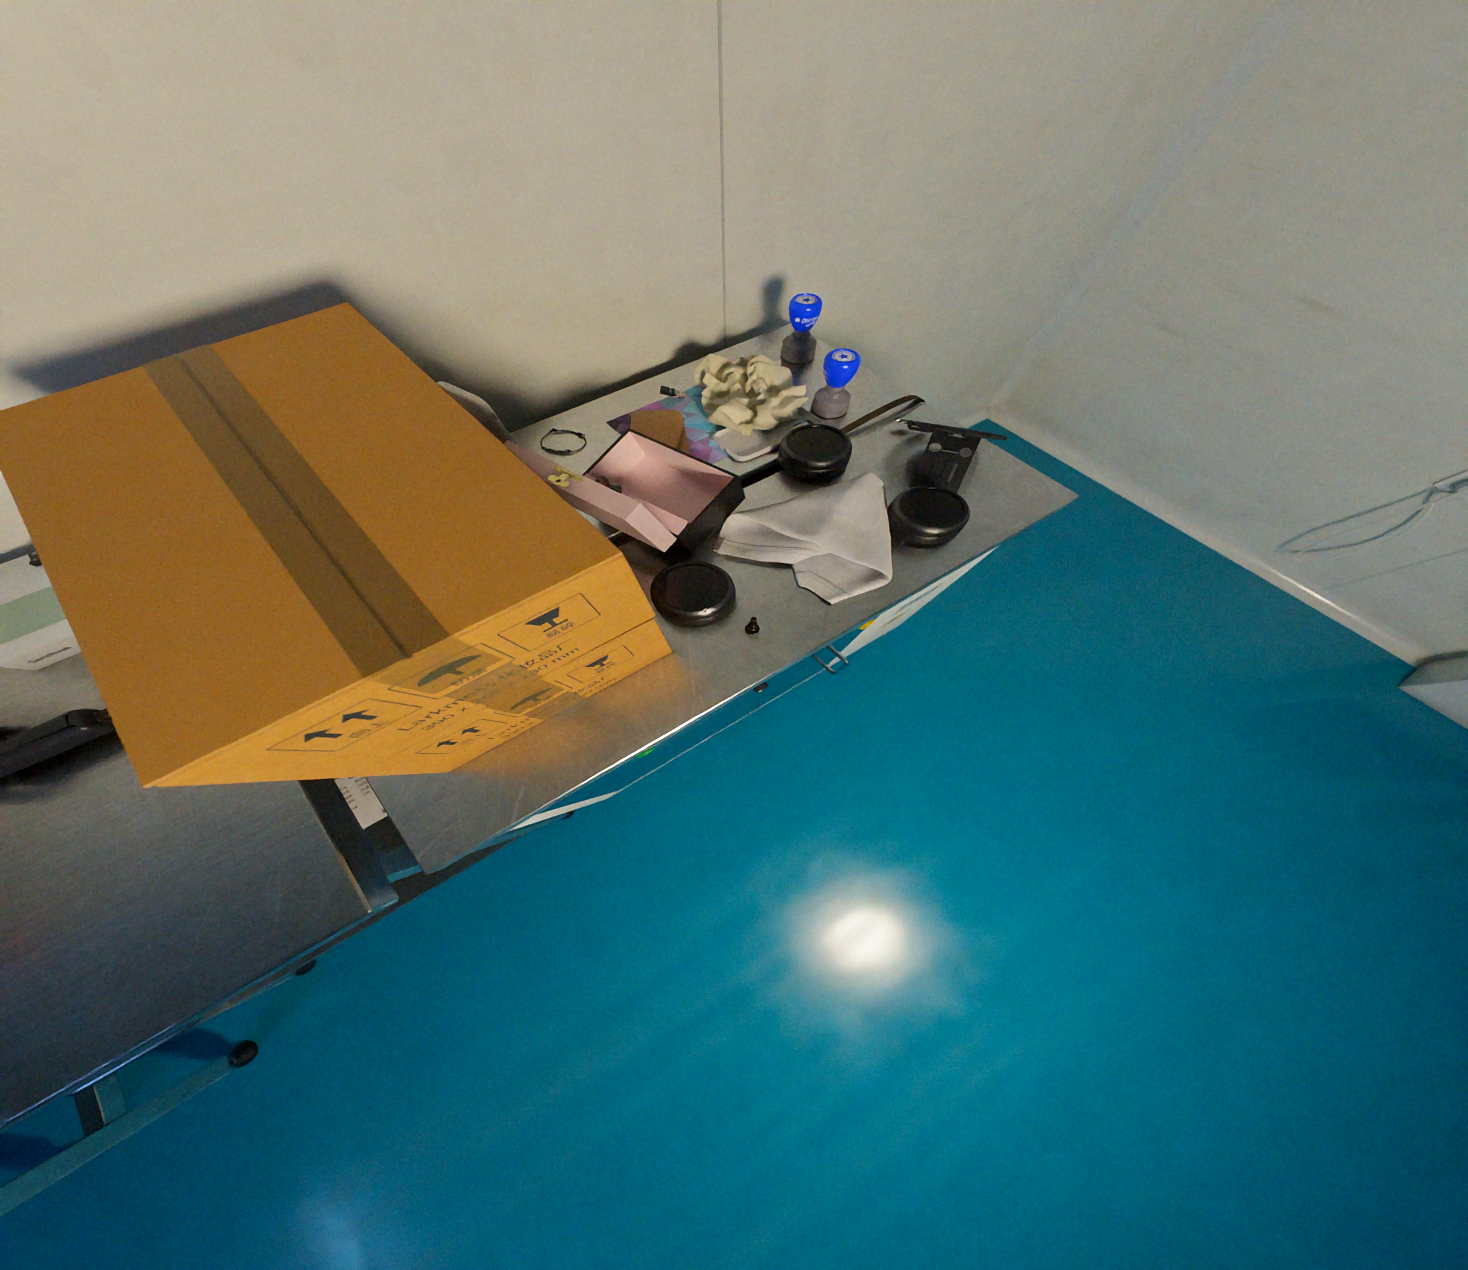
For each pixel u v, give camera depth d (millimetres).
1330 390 1051
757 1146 868
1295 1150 863
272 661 245
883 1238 818
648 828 1102
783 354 715
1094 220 1037
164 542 278
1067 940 1004
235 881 422
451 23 361
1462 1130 874
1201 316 1120
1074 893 1041
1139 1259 806
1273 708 1219
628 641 407
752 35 461
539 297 565
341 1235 822
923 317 1012
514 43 386
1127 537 1453
